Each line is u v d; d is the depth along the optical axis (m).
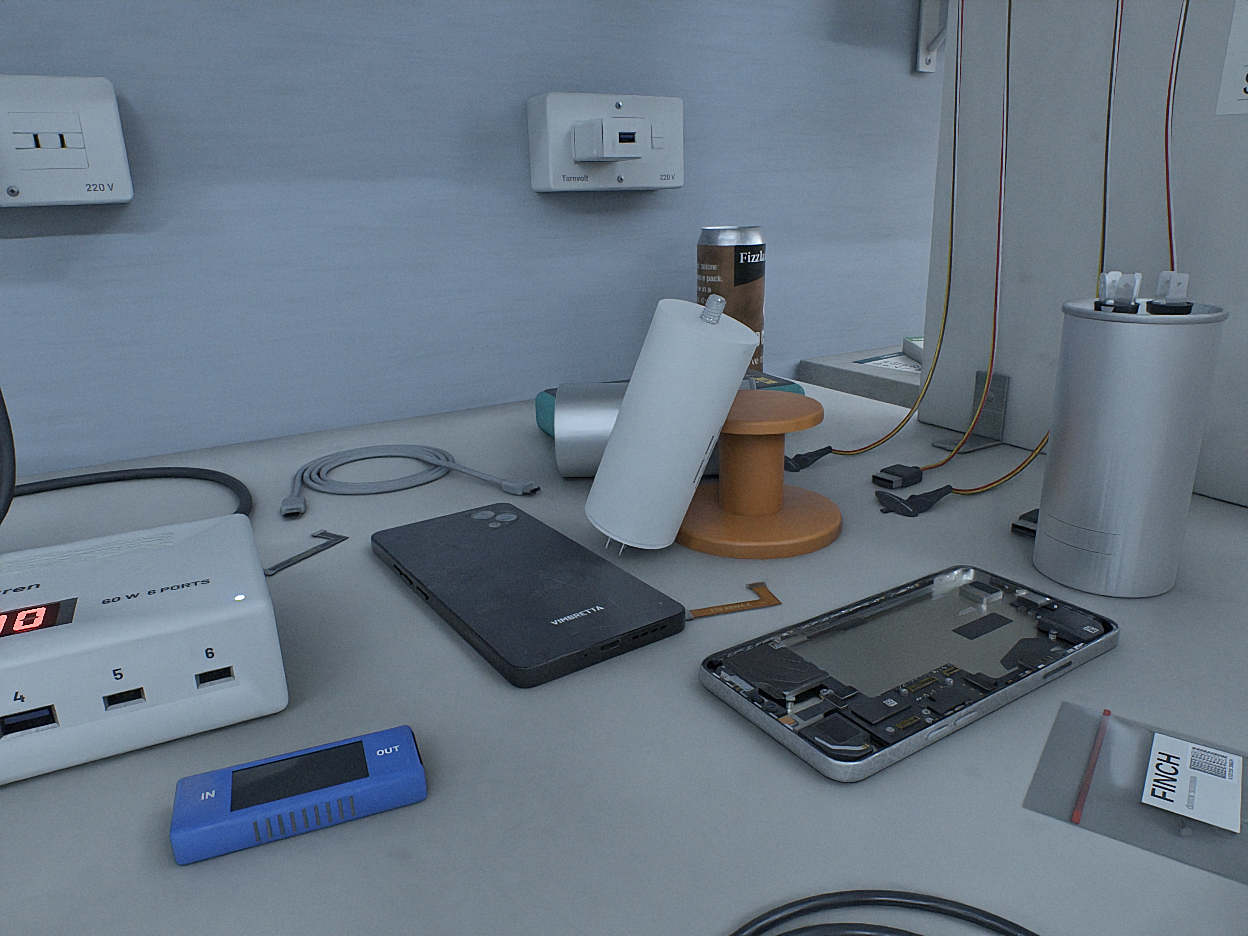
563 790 0.238
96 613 0.257
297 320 0.604
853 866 0.208
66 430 0.548
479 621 0.318
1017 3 0.487
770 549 0.385
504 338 0.688
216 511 0.465
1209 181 0.418
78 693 0.244
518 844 0.218
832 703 0.266
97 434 0.558
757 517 0.409
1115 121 0.452
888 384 0.754
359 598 0.358
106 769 0.251
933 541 0.401
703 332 0.335
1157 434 0.318
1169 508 0.328
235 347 0.588
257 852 0.217
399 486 0.490
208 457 0.567
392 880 0.208
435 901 0.201
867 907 0.196
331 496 0.485
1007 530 0.411
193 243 0.559
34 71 0.493
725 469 0.411
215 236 0.564
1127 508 0.328
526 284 0.686
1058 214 0.489
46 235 0.517
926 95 0.854
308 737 0.265
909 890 0.200
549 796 0.236
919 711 0.262
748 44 0.735
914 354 0.819
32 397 0.534
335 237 0.603
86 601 0.265
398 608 0.348
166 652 0.253
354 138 0.593
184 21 0.525
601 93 0.678
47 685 0.240
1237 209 0.409
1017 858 0.209
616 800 0.234
